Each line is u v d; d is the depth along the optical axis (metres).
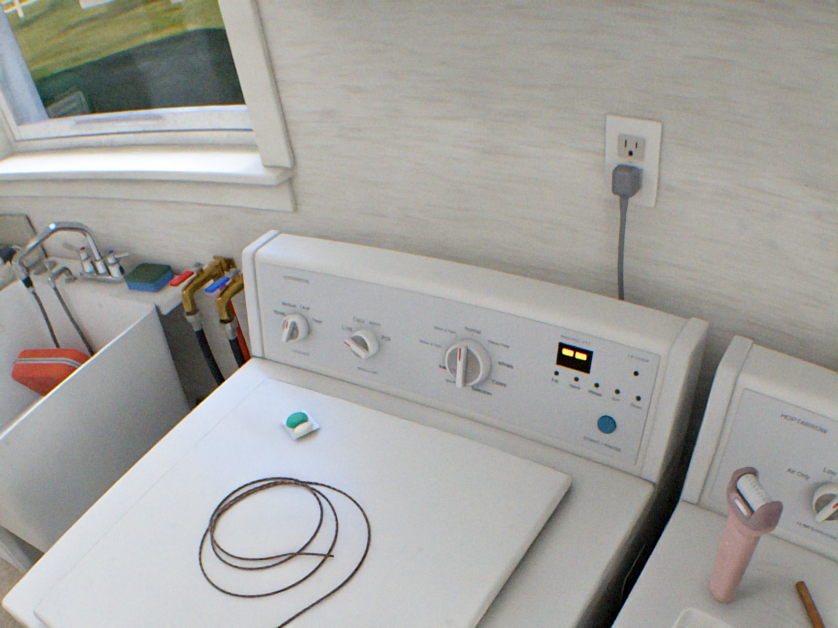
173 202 1.229
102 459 1.400
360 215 1.035
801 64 0.538
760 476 0.749
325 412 0.963
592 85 0.683
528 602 0.773
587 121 0.725
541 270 0.944
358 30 0.763
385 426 0.929
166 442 1.016
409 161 0.906
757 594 0.739
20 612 0.871
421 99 0.812
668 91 0.642
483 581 0.768
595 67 0.663
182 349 1.648
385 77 0.808
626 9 0.588
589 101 0.702
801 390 0.670
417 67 0.773
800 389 0.671
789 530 0.765
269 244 0.987
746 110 0.611
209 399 1.060
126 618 0.808
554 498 0.822
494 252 0.962
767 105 0.594
